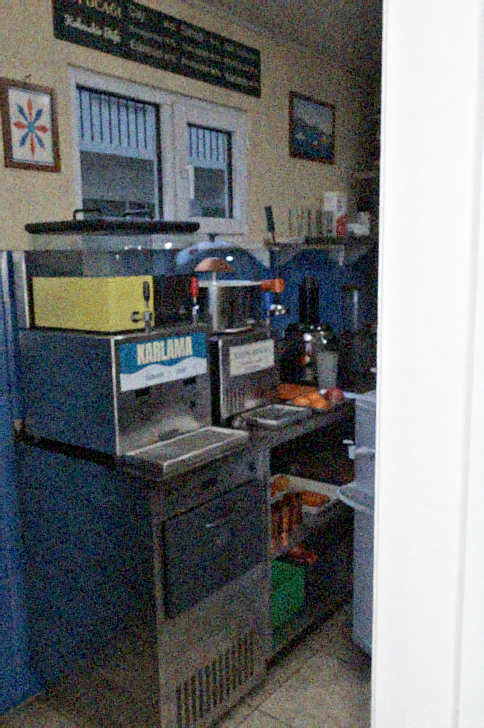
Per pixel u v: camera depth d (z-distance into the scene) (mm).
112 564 1875
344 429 2722
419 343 357
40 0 2035
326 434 2780
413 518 374
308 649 2483
